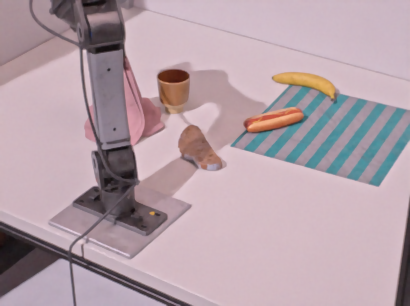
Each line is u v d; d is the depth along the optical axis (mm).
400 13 2272
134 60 2447
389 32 2313
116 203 1783
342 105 2236
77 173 1990
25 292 2605
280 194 1921
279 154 2050
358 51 2389
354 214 1861
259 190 1934
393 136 2113
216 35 2576
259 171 1994
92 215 1843
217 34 2581
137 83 2337
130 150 1775
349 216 1855
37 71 2395
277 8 2467
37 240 1885
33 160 2034
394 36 2311
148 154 2054
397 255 1749
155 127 2124
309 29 2442
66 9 1892
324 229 1819
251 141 2097
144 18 2675
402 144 2084
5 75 2377
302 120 2176
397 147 2073
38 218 1853
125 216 1818
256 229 1819
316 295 1654
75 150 2069
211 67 2411
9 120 2182
